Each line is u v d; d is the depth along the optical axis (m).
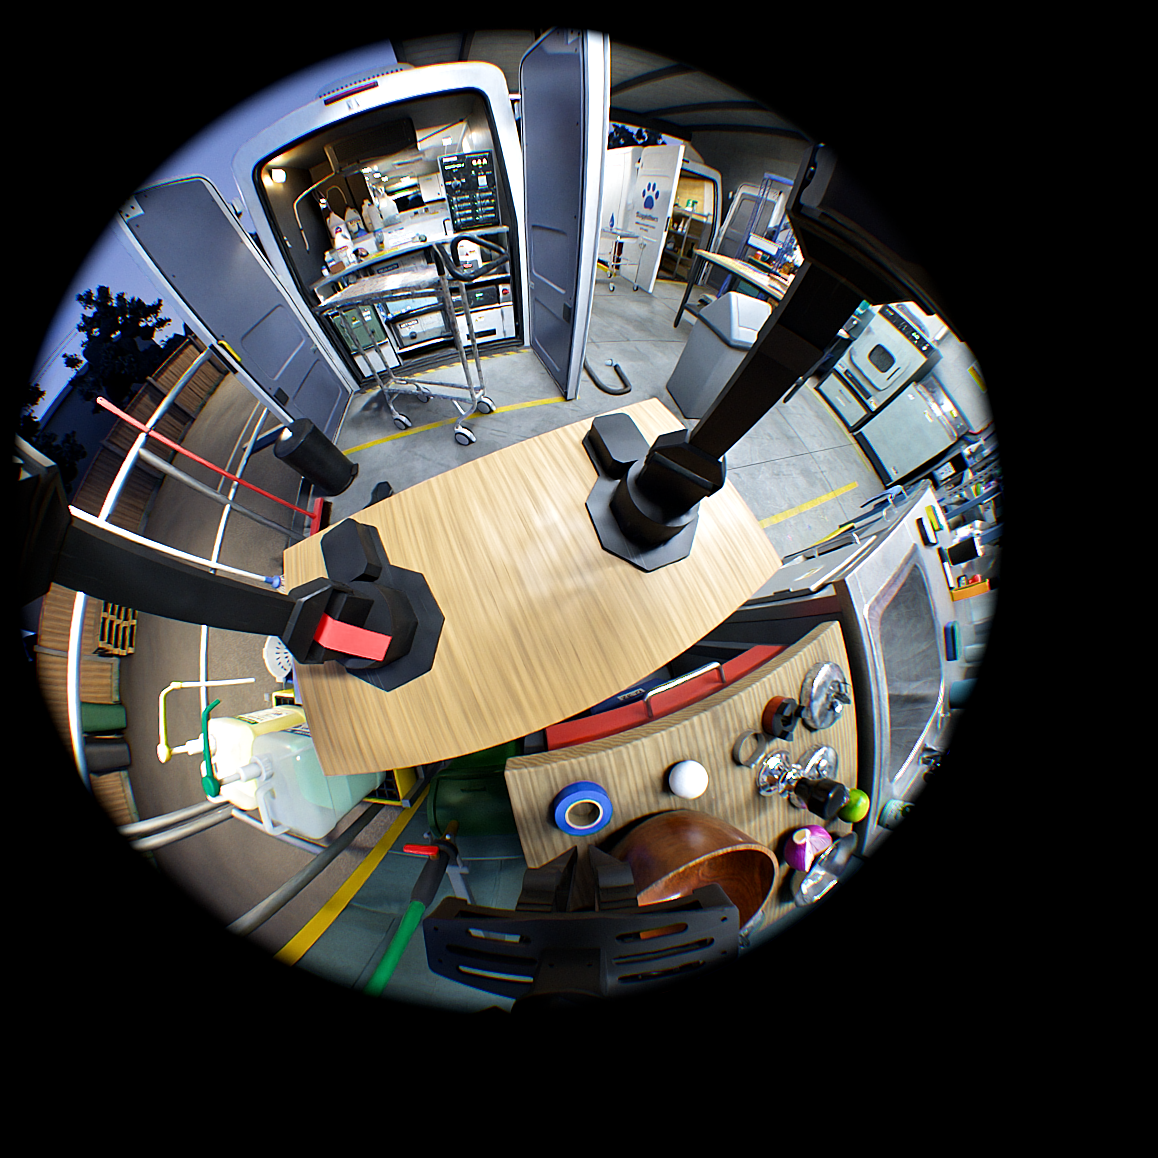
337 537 0.375
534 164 0.555
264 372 0.921
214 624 0.119
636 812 0.157
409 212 1.234
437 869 0.168
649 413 0.490
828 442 1.261
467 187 0.814
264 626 0.163
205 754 0.186
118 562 0.054
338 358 1.621
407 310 1.547
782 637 0.328
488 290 1.535
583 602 0.352
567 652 0.326
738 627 0.462
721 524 0.373
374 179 1.511
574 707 0.292
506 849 0.385
